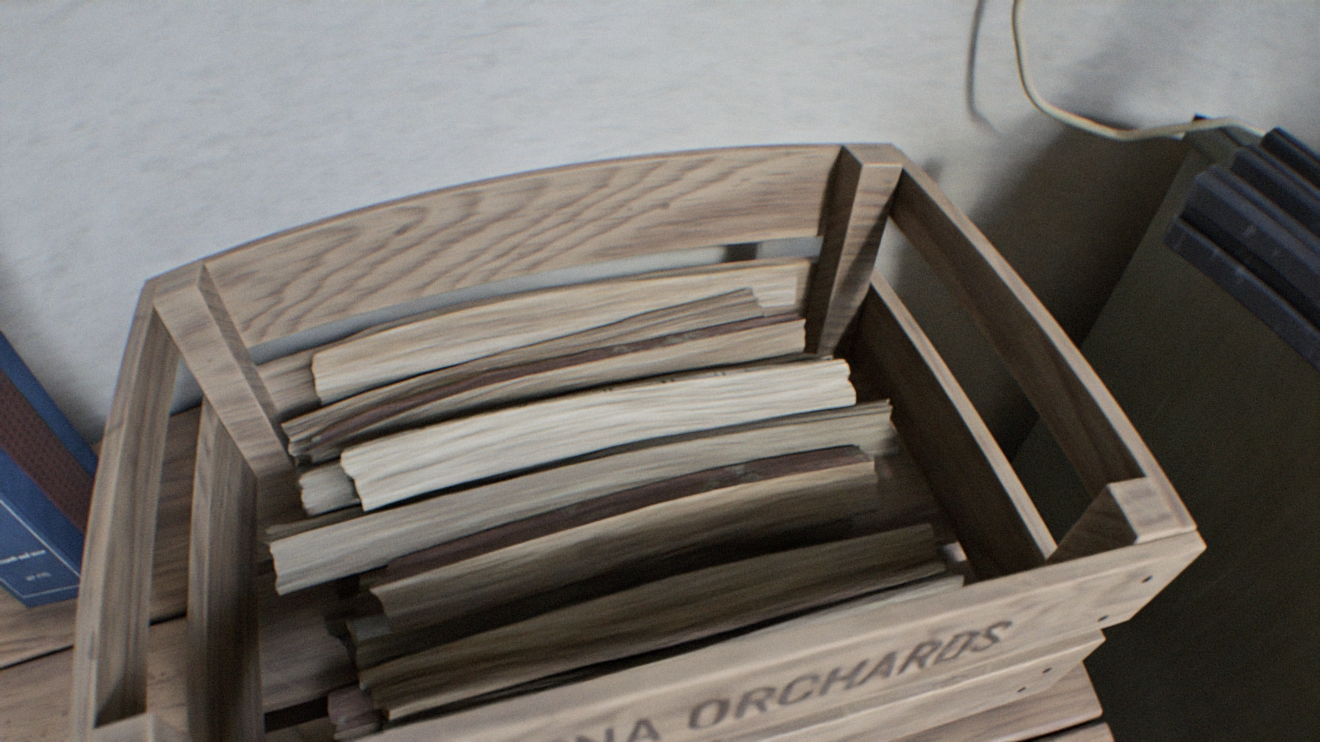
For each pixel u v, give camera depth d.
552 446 0.261
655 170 0.266
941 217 0.257
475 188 0.252
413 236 0.263
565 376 0.282
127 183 0.252
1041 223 0.405
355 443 0.275
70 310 0.299
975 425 0.293
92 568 0.178
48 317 0.295
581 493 0.269
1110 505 0.198
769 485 0.266
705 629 0.263
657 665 0.172
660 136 0.320
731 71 0.291
